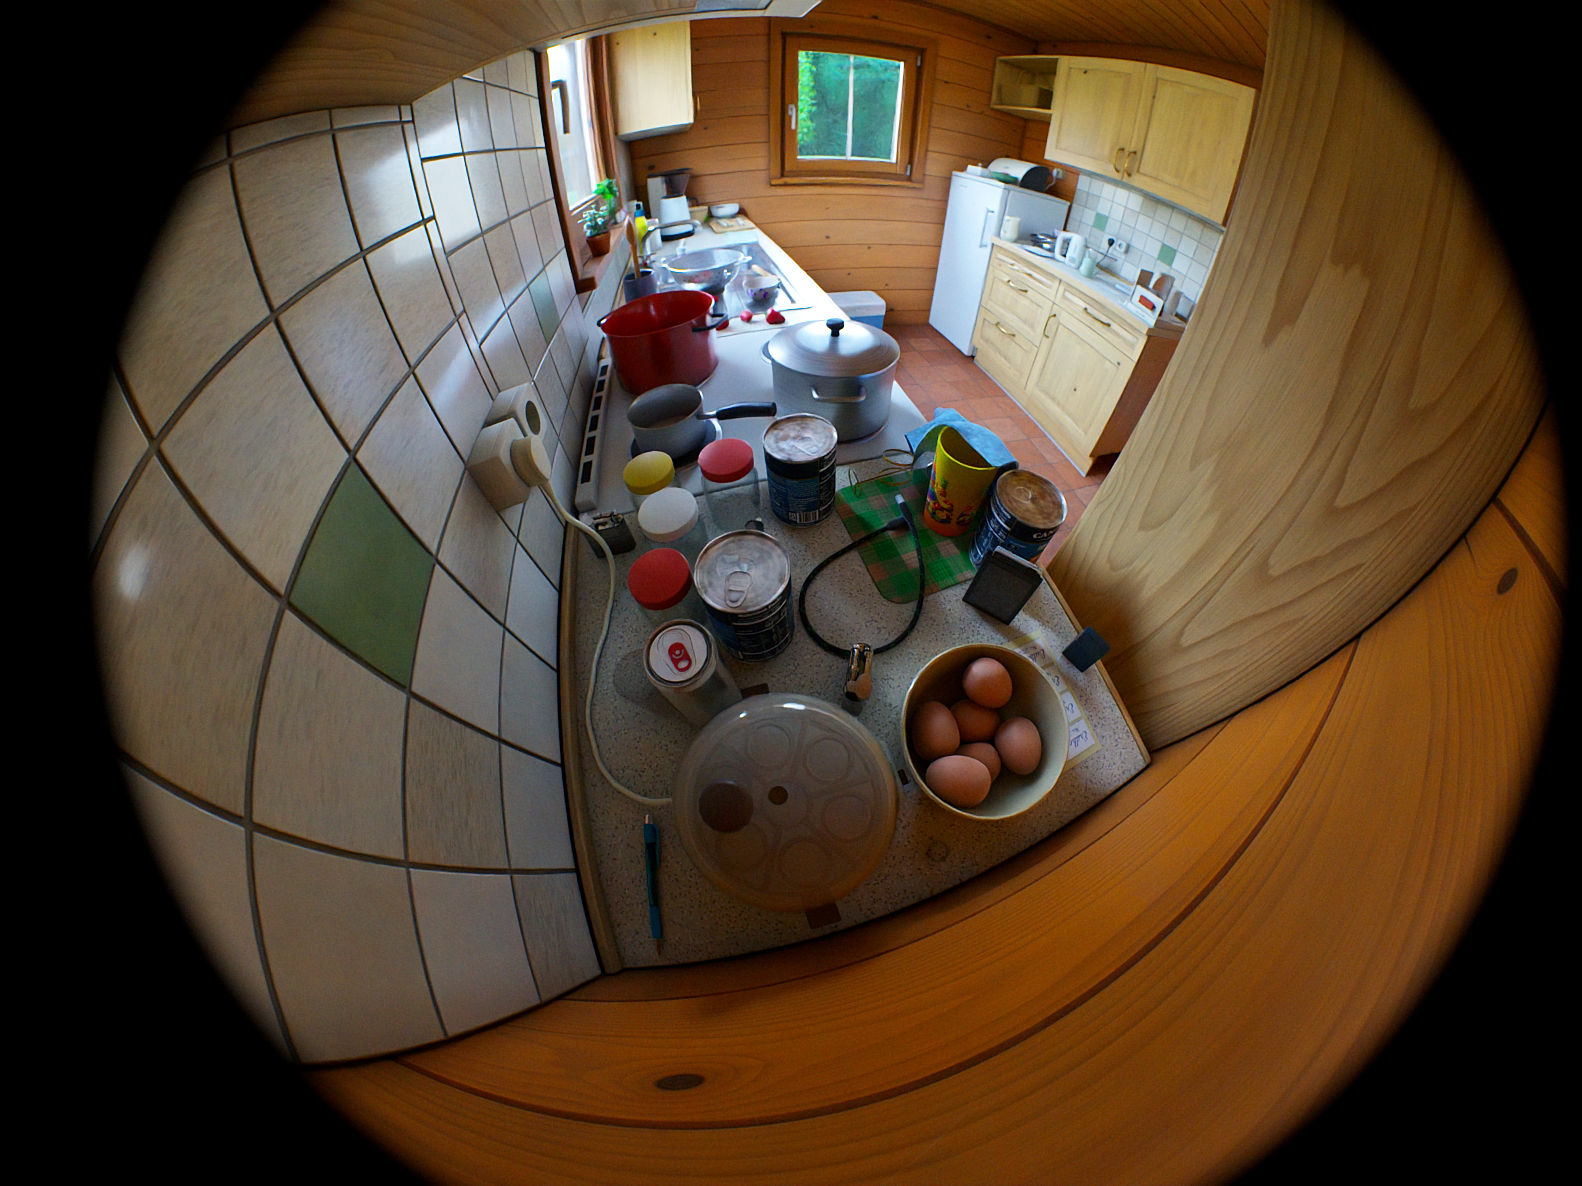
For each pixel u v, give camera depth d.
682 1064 0.086
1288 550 0.222
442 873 0.127
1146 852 0.164
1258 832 0.097
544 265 0.475
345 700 0.109
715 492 0.585
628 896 0.280
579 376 0.652
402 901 0.087
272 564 0.074
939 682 0.393
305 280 0.071
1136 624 0.427
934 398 2.328
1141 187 1.119
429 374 0.220
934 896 0.304
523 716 0.292
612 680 0.410
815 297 1.035
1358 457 0.139
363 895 0.065
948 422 0.476
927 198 2.156
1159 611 0.389
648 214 1.793
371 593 0.148
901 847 0.326
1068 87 1.091
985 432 0.467
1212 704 0.318
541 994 0.136
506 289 0.354
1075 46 0.999
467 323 0.274
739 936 0.269
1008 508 0.424
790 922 0.281
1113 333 1.473
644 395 0.606
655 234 1.402
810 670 0.431
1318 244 0.107
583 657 0.423
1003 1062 0.058
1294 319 0.161
